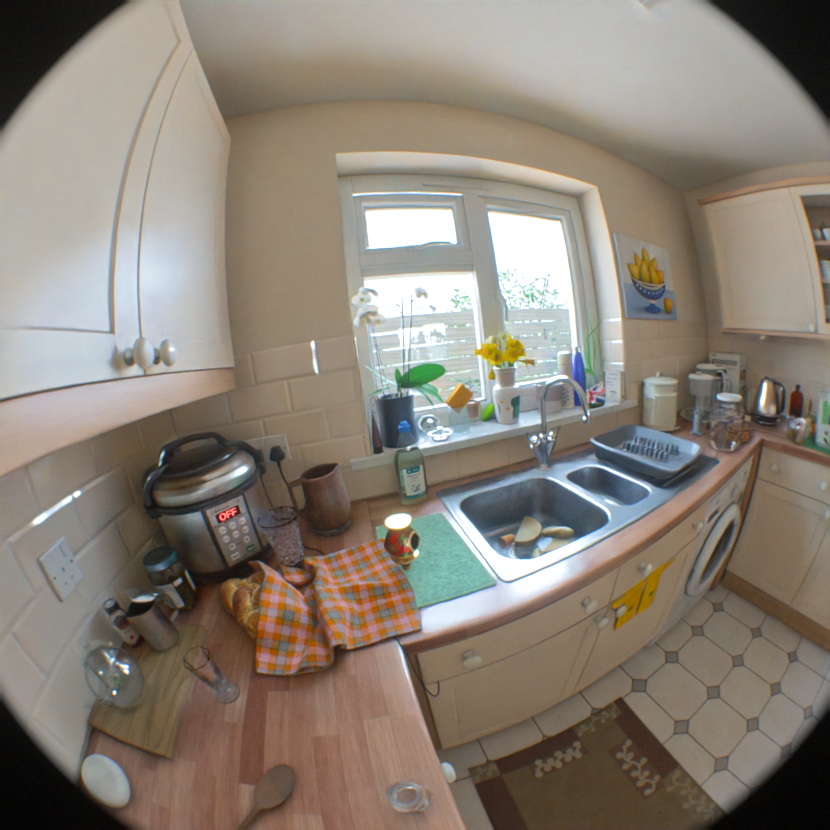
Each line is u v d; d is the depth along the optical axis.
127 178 0.190
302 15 0.254
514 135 0.872
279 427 0.867
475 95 0.724
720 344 1.282
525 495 0.969
